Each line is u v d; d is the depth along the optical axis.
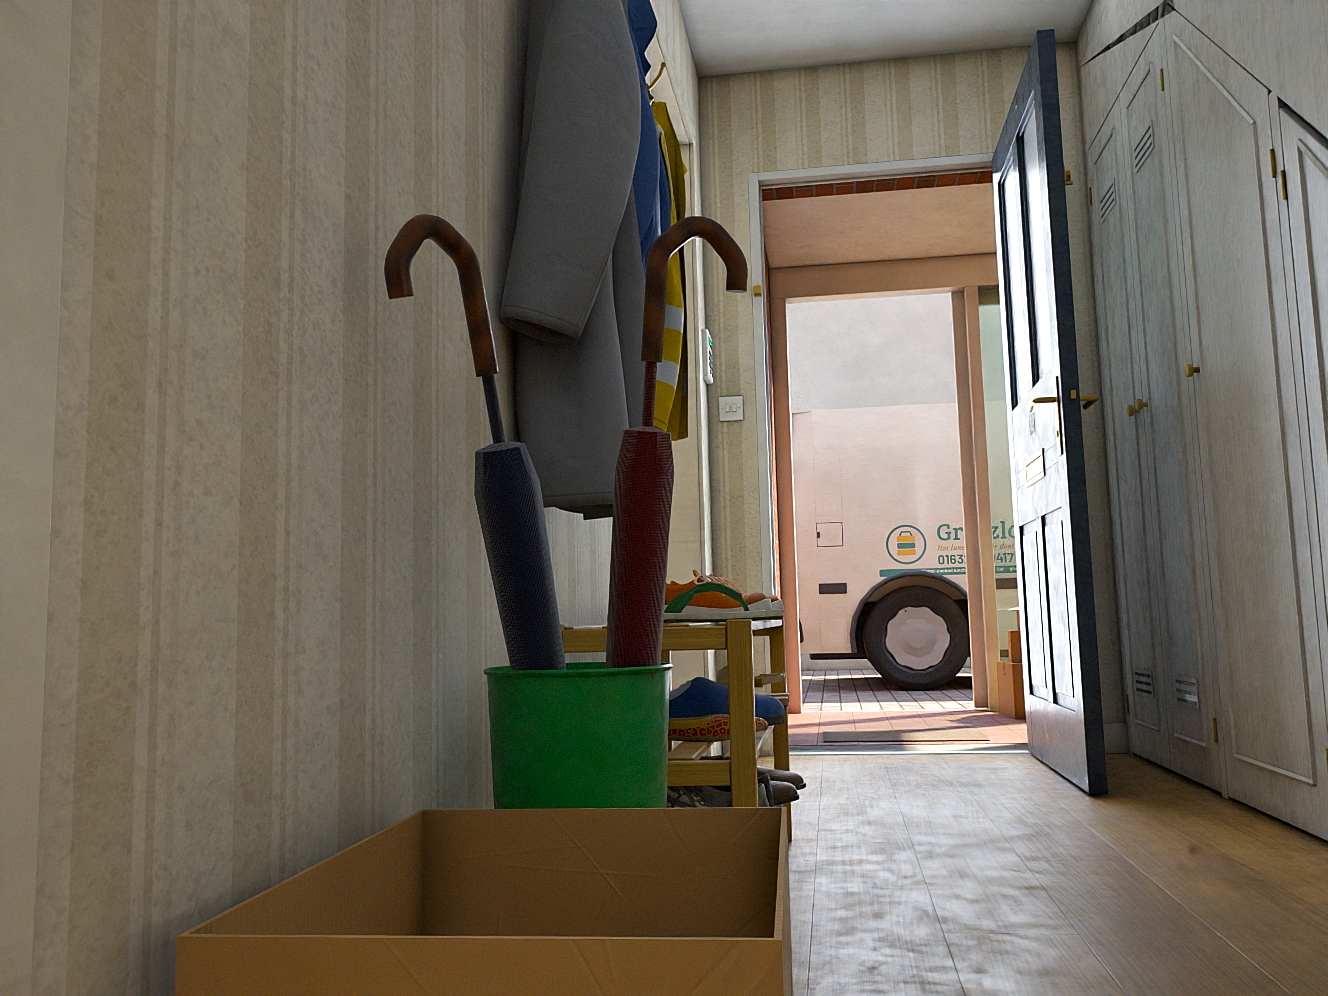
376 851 0.875
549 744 1.048
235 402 0.761
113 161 0.639
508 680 1.074
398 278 0.938
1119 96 3.326
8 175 0.535
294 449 0.842
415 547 1.080
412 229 0.953
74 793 0.584
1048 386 3.009
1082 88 3.766
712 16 3.611
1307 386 2.117
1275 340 2.255
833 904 1.776
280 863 0.795
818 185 4.078
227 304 0.756
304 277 0.871
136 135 0.662
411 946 0.584
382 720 0.984
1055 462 2.959
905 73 3.902
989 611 5.195
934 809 2.613
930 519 6.675
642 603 1.077
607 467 1.402
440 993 0.580
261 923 0.685
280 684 0.806
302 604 0.844
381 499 1.003
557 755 1.046
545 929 0.965
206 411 0.724
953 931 1.608
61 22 0.578
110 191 0.635
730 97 3.988
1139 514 3.296
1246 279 2.396
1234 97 2.420
